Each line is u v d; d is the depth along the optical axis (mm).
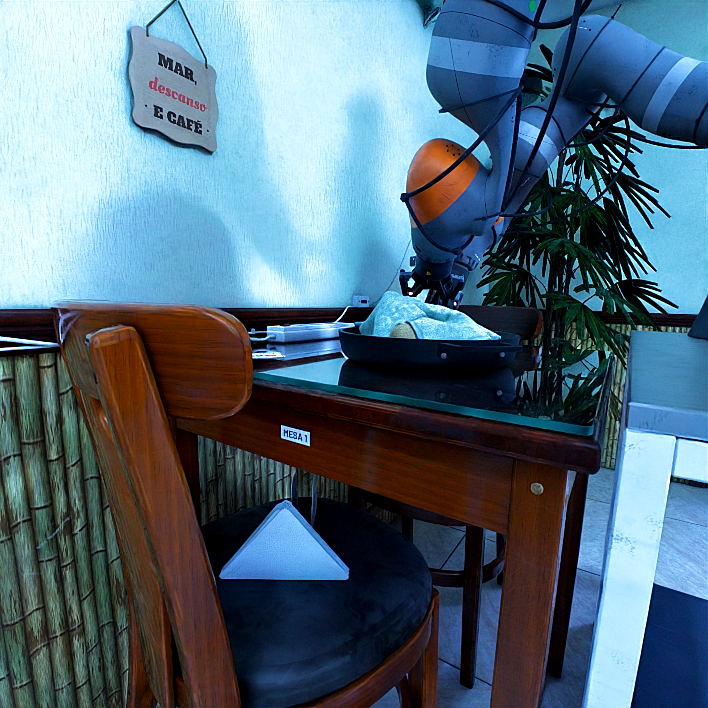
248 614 493
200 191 775
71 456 625
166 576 326
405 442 430
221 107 794
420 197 636
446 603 1177
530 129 853
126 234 668
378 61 1239
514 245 1571
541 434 329
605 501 1814
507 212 991
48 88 554
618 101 800
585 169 1896
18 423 562
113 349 282
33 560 590
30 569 588
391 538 669
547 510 352
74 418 624
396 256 1451
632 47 740
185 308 289
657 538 226
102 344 277
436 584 928
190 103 726
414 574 585
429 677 607
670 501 1814
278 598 521
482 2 473
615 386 2130
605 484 1990
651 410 223
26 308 561
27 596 587
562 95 891
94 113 607
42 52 542
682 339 725
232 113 817
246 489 945
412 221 699
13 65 517
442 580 924
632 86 760
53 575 615
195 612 345
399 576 575
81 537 647
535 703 375
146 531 319
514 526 370
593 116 861
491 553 1422
